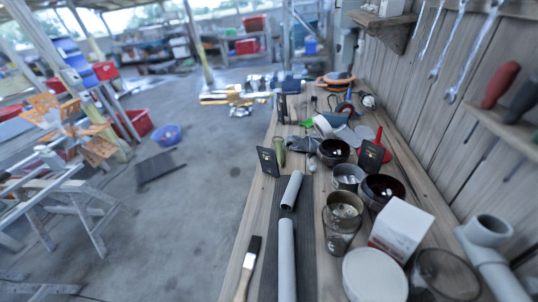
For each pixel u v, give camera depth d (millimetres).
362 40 1480
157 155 2552
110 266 1498
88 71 2220
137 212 1874
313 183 740
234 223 1641
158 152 2683
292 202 643
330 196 633
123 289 1355
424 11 728
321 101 1275
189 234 1619
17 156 3192
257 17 4949
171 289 1312
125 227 1767
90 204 2066
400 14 803
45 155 1420
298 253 544
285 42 3259
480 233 389
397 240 446
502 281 356
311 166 767
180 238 1602
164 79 5825
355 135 929
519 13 382
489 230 415
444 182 621
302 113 1183
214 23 7237
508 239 424
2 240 1619
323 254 537
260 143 2508
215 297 1240
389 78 1037
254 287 498
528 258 385
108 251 1601
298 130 1042
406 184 679
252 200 717
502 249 437
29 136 1797
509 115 375
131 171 2425
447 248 507
